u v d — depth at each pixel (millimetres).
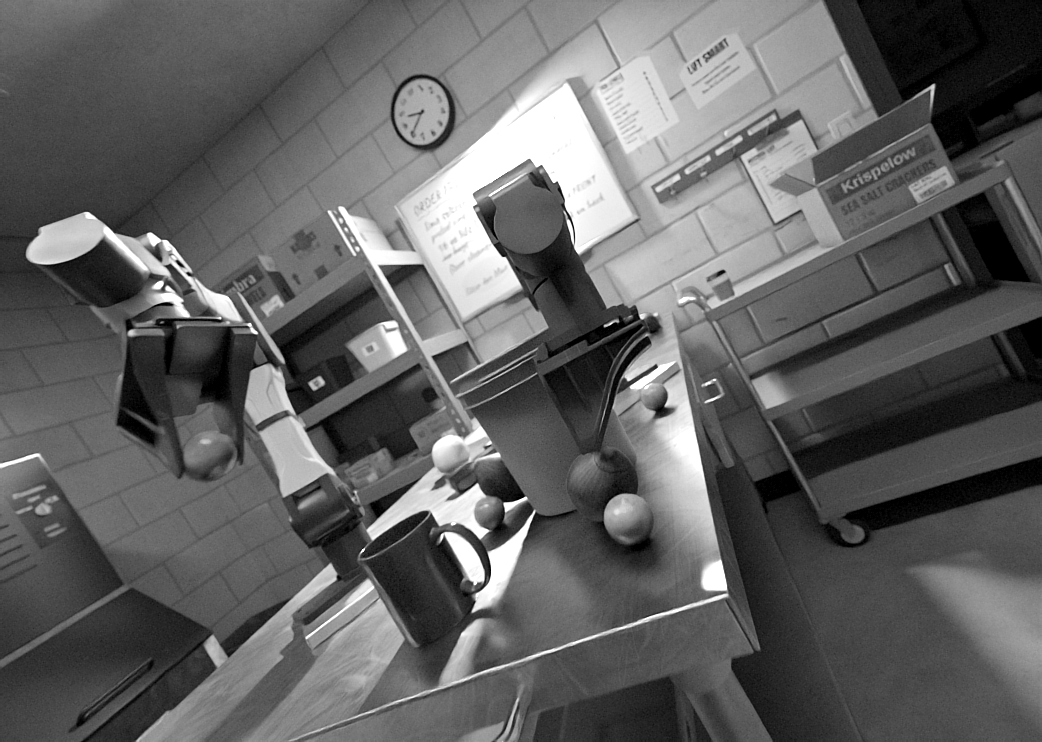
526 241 402
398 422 2503
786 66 1809
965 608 1285
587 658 361
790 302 1959
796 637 1118
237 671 702
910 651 1251
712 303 1851
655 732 1076
